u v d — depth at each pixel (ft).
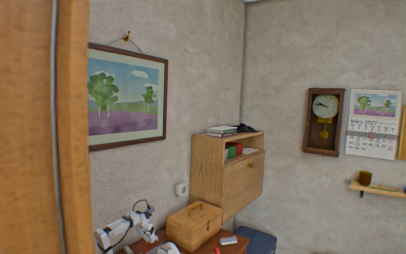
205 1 4.647
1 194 0.738
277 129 5.885
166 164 4.211
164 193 4.247
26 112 0.790
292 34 5.471
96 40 2.893
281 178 5.919
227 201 4.505
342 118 4.934
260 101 6.091
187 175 4.758
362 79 4.691
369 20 4.484
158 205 4.149
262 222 6.317
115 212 3.406
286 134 5.762
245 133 5.295
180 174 4.569
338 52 4.920
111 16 3.018
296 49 5.451
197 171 4.693
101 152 3.131
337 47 4.921
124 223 2.693
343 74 4.905
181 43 4.204
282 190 5.926
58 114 0.868
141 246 3.639
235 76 5.995
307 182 5.545
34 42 0.782
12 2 0.698
